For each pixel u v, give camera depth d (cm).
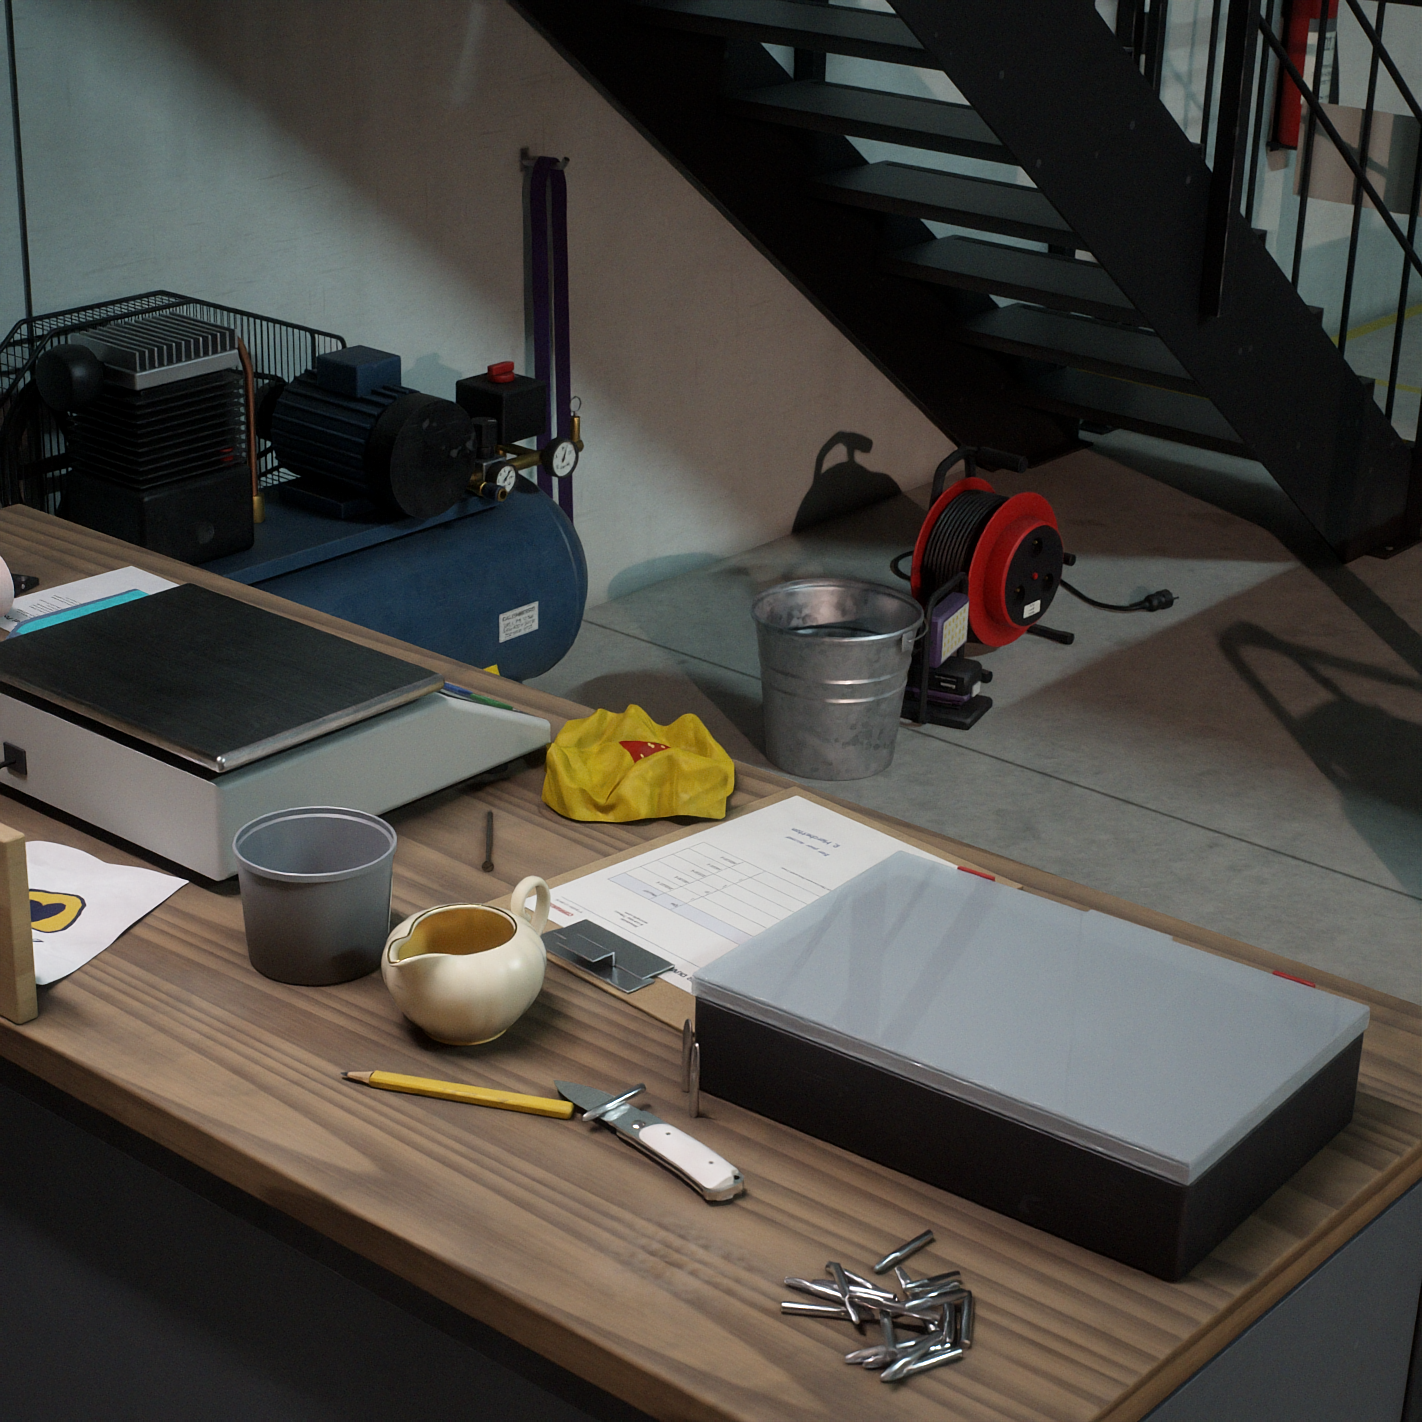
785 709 439.4
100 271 405.1
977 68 404.8
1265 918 400.7
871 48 438.1
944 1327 146.5
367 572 400.7
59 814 205.1
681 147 489.4
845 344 552.8
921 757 452.0
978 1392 142.7
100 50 394.6
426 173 450.7
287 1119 165.9
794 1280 150.7
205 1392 178.0
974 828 426.9
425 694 202.0
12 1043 176.1
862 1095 162.0
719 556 539.3
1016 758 452.7
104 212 402.8
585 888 195.2
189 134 411.0
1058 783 443.7
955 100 559.5
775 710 441.5
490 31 453.3
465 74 451.6
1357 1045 165.8
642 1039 176.1
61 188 395.8
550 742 220.1
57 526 265.7
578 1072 172.0
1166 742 460.7
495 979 171.0
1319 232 696.2
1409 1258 177.8
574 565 428.3
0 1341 193.7
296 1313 168.6
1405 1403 184.4
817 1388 142.7
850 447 563.6
